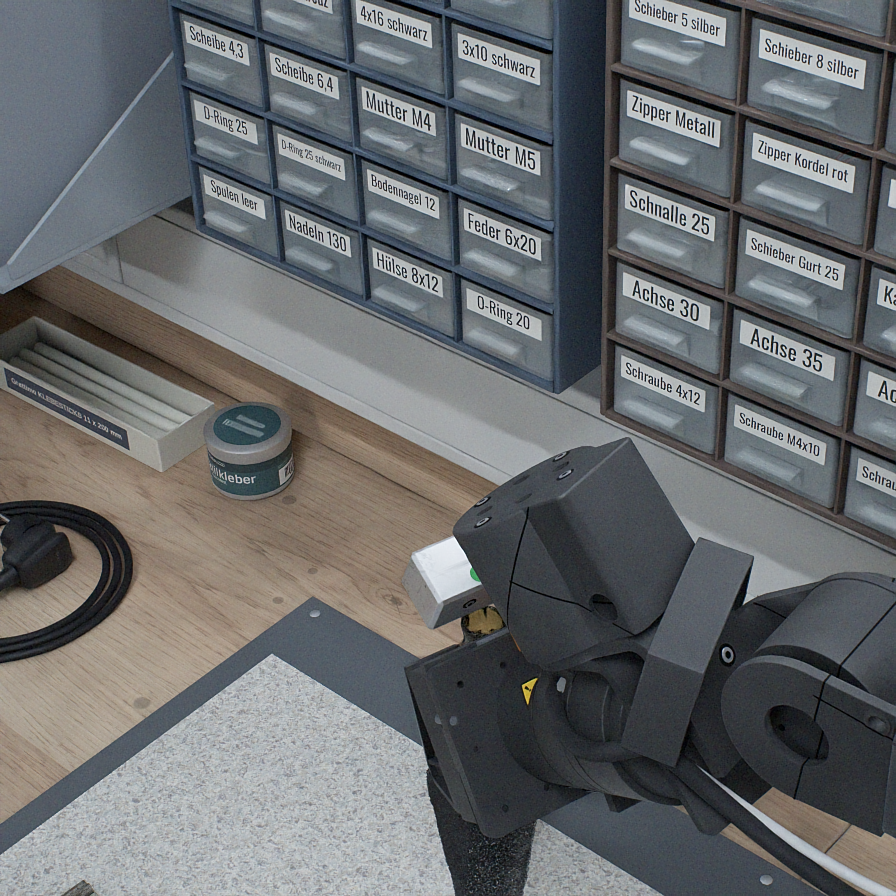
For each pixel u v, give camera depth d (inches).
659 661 25.27
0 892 45.17
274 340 55.18
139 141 50.27
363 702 50.00
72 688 51.04
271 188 46.39
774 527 44.81
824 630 24.10
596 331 42.99
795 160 35.14
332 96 43.22
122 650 52.19
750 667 24.03
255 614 53.20
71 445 59.99
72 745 49.31
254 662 51.39
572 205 40.28
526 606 26.15
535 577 25.90
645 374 40.62
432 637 52.18
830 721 23.59
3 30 46.44
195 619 53.12
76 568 55.09
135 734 49.33
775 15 33.81
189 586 54.27
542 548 25.77
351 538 55.77
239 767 48.21
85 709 50.37
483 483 54.83
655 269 38.83
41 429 60.75
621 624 25.51
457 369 50.06
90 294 64.74
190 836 46.40
